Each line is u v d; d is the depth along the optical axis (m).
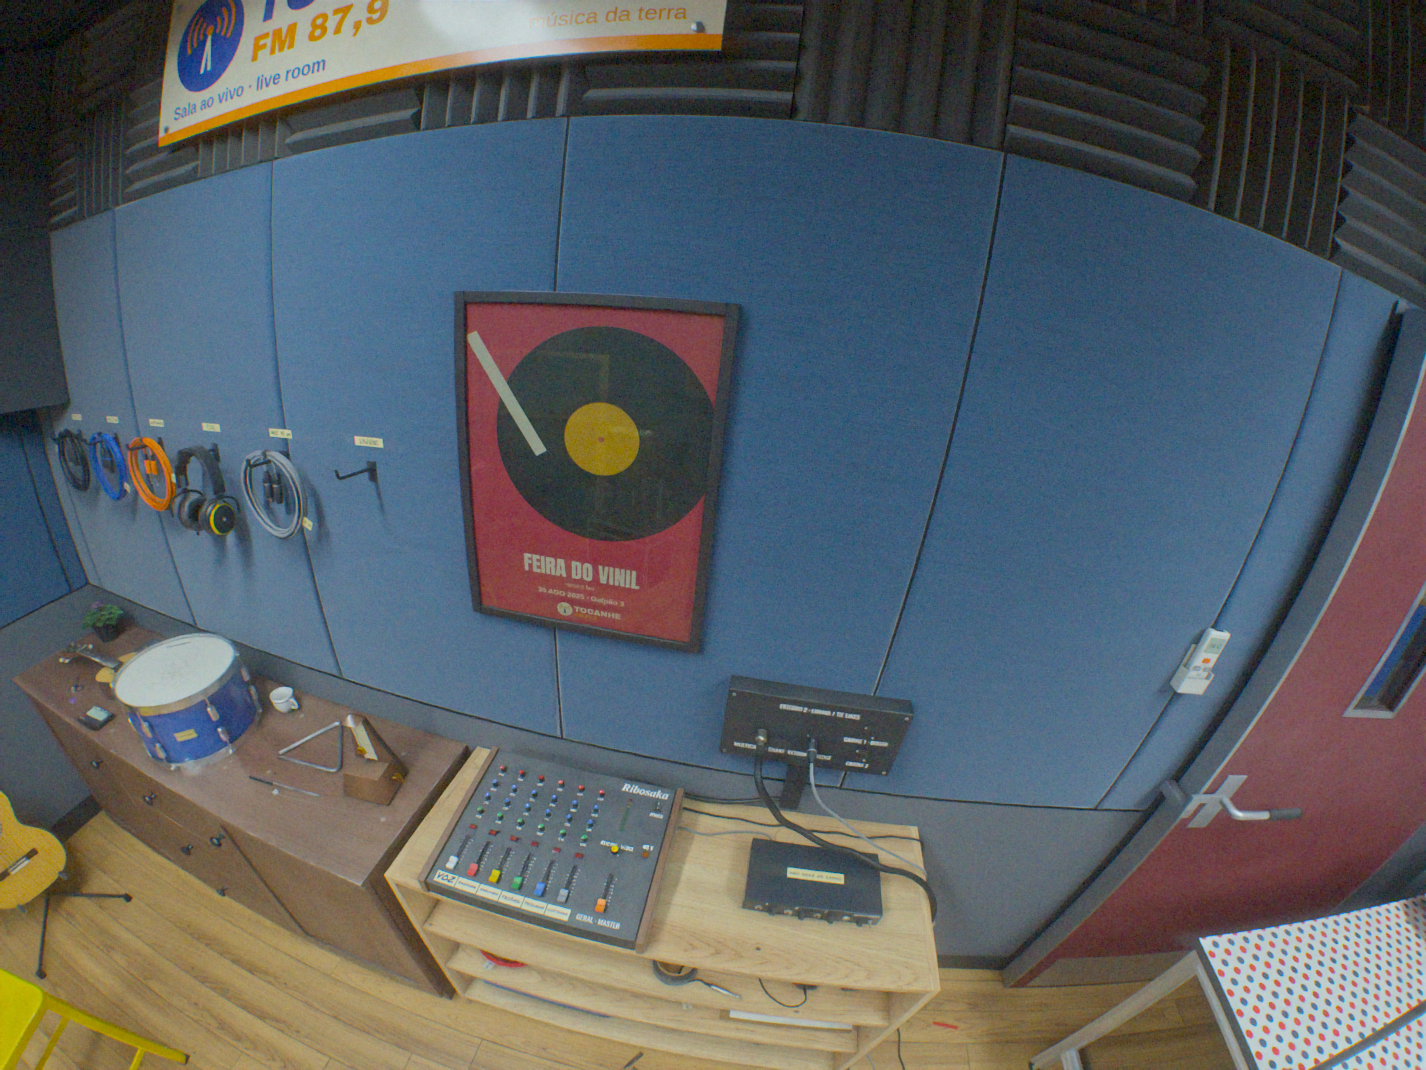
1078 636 0.856
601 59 0.614
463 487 0.895
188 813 0.925
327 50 0.587
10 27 0.413
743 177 0.651
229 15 0.550
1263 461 0.675
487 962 1.052
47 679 1.005
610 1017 1.141
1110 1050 1.052
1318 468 0.656
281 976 1.072
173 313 0.852
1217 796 0.856
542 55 0.581
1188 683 0.827
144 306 0.854
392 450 0.906
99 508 1.152
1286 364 0.608
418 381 0.843
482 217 0.716
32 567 1.108
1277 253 0.546
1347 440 0.625
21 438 1.023
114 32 0.566
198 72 0.601
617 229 0.703
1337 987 0.550
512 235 0.724
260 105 0.632
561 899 0.816
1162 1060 0.981
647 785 1.057
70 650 1.070
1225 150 0.517
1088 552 0.793
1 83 0.510
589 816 0.980
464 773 1.116
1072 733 0.943
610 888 0.856
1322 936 0.666
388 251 0.754
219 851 0.986
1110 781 0.983
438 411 0.861
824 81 0.588
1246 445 0.672
